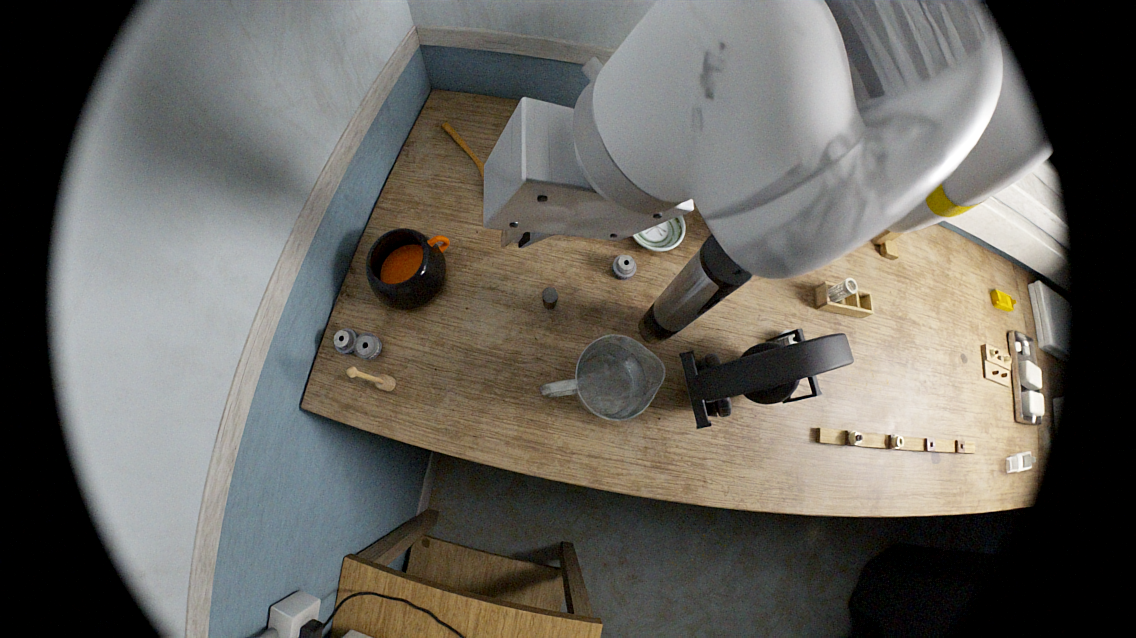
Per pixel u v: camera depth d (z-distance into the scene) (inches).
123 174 6.99
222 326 12.31
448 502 47.17
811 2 3.27
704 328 20.65
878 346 20.78
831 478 17.99
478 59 23.08
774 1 3.19
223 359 12.54
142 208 7.94
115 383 7.58
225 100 10.07
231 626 12.15
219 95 9.74
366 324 19.79
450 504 47.10
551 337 20.08
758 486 17.84
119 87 6.01
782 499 17.61
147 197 8.04
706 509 48.19
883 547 45.72
